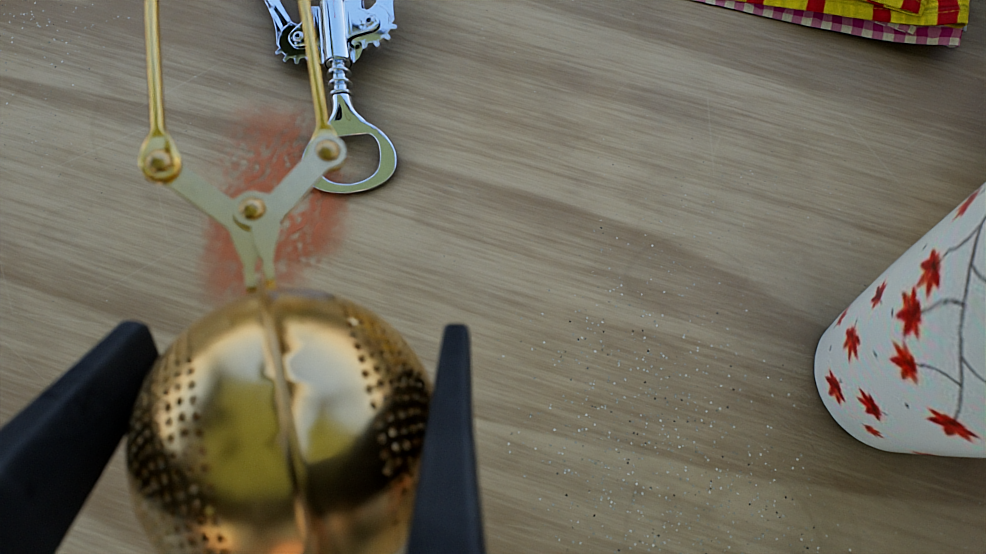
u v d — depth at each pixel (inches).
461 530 2.49
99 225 11.32
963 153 12.52
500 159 12.09
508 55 12.96
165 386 3.25
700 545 9.79
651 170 12.12
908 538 9.92
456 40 13.05
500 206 11.74
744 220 11.81
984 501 10.16
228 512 3.00
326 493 3.08
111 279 10.97
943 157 12.47
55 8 12.99
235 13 13.10
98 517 9.62
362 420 3.22
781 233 11.75
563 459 10.17
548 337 10.88
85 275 10.98
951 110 12.88
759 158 12.31
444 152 12.10
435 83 12.66
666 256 11.50
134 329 3.80
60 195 11.50
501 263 11.34
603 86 12.78
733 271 11.44
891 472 10.28
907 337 7.85
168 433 3.11
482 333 10.87
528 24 13.27
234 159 11.89
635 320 11.05
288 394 3.06
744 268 11.47
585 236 11.58
